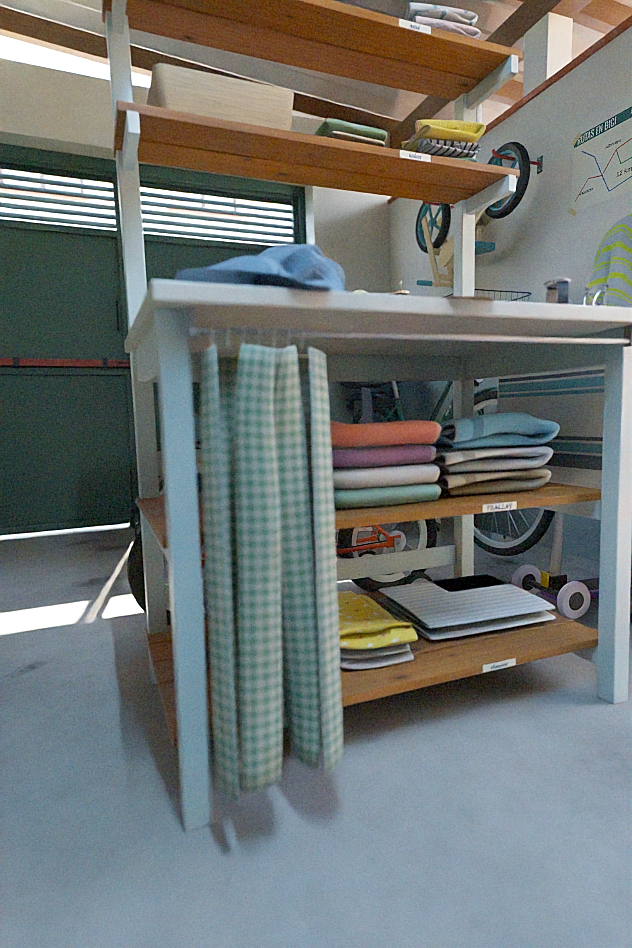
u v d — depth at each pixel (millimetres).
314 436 872
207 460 836
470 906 765
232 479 901
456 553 1764
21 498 3291
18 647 1675
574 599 1755
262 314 899
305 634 883
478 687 1351
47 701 1348
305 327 1044
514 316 1004
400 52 1410
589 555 2451
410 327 1083
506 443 1244
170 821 937
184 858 859
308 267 925
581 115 2353
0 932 752
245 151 1295
